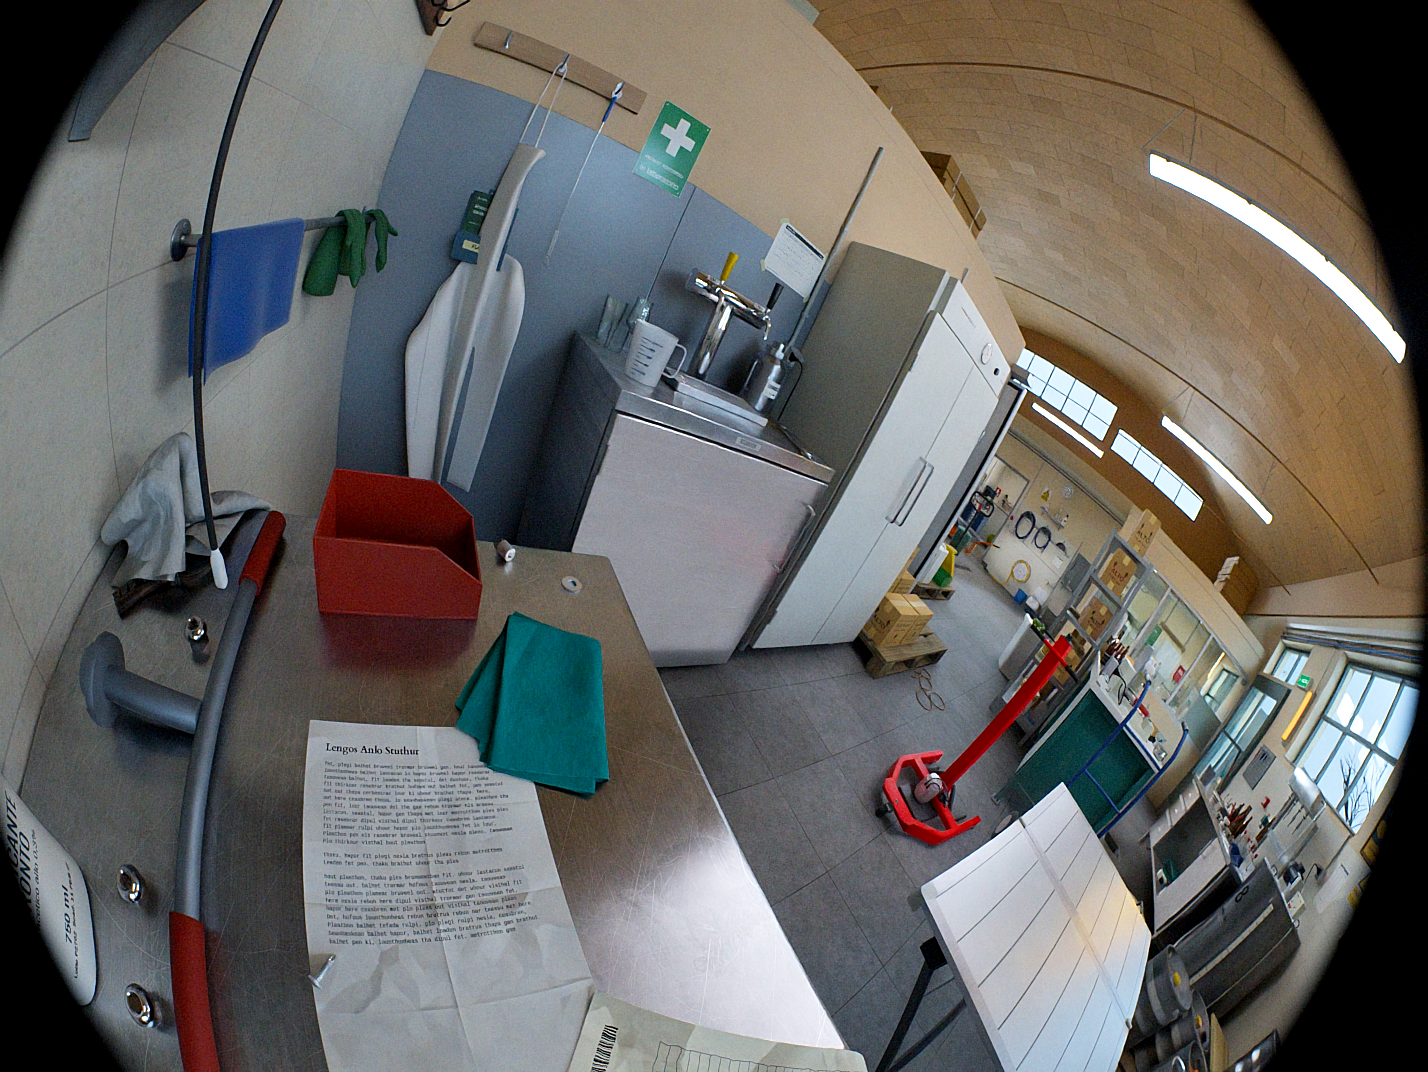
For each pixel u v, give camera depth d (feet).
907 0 6.932
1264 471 7.075
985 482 37.162
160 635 0.527
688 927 0.835
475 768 0.913
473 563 1.322
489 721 1.014
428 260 3.503
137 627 0.472
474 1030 0.460
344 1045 0.295
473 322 3.743
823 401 5.847
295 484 2.656
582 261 4.298
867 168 4.848
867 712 7.187
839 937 3.550
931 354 4.758
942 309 4.458
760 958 0.821
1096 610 7.853
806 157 4.490
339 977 0.391
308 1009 0.302
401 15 1.243
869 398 5.212
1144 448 18.463
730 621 5.736
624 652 1.502
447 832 0.756
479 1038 0.452
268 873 0.436
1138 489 18.807
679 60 3.252
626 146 3.704
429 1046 0.390
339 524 1.158
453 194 3.240
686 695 5.645
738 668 6.596
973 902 1.812
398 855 0.652
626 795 1.069
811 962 3.230
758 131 4.086
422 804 0.770
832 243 5.413
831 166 4.674
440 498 1.329
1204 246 5.207
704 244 4.762
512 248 3.869
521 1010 0.536
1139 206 7.210
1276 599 7.222
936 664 10.271
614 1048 0.541
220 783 0.472
